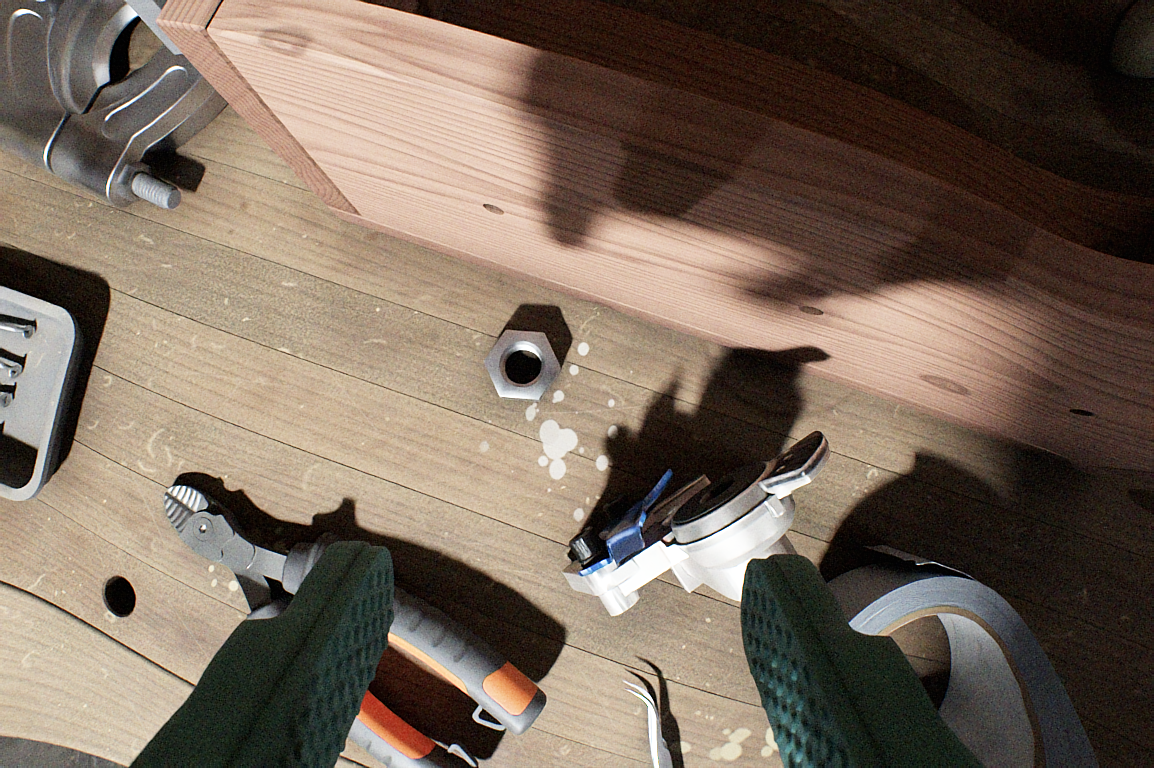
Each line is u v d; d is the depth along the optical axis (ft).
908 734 0.208
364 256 0.996
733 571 0.696
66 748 3.568
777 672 0.304
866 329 0.664
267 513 0.937
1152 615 0.869
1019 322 0.495
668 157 0.461
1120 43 0.996
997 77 1.017
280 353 0.975
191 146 1.037
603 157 0.489
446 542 0.922
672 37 0.975
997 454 0.914
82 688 0.898
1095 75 1.012
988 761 0.746
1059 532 0.889
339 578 0.326
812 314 0.679
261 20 0.491
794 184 0.454
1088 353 0.490
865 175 0.454
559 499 0.927
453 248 0.935
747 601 0.360
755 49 0.968
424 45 0.481
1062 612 0.870
